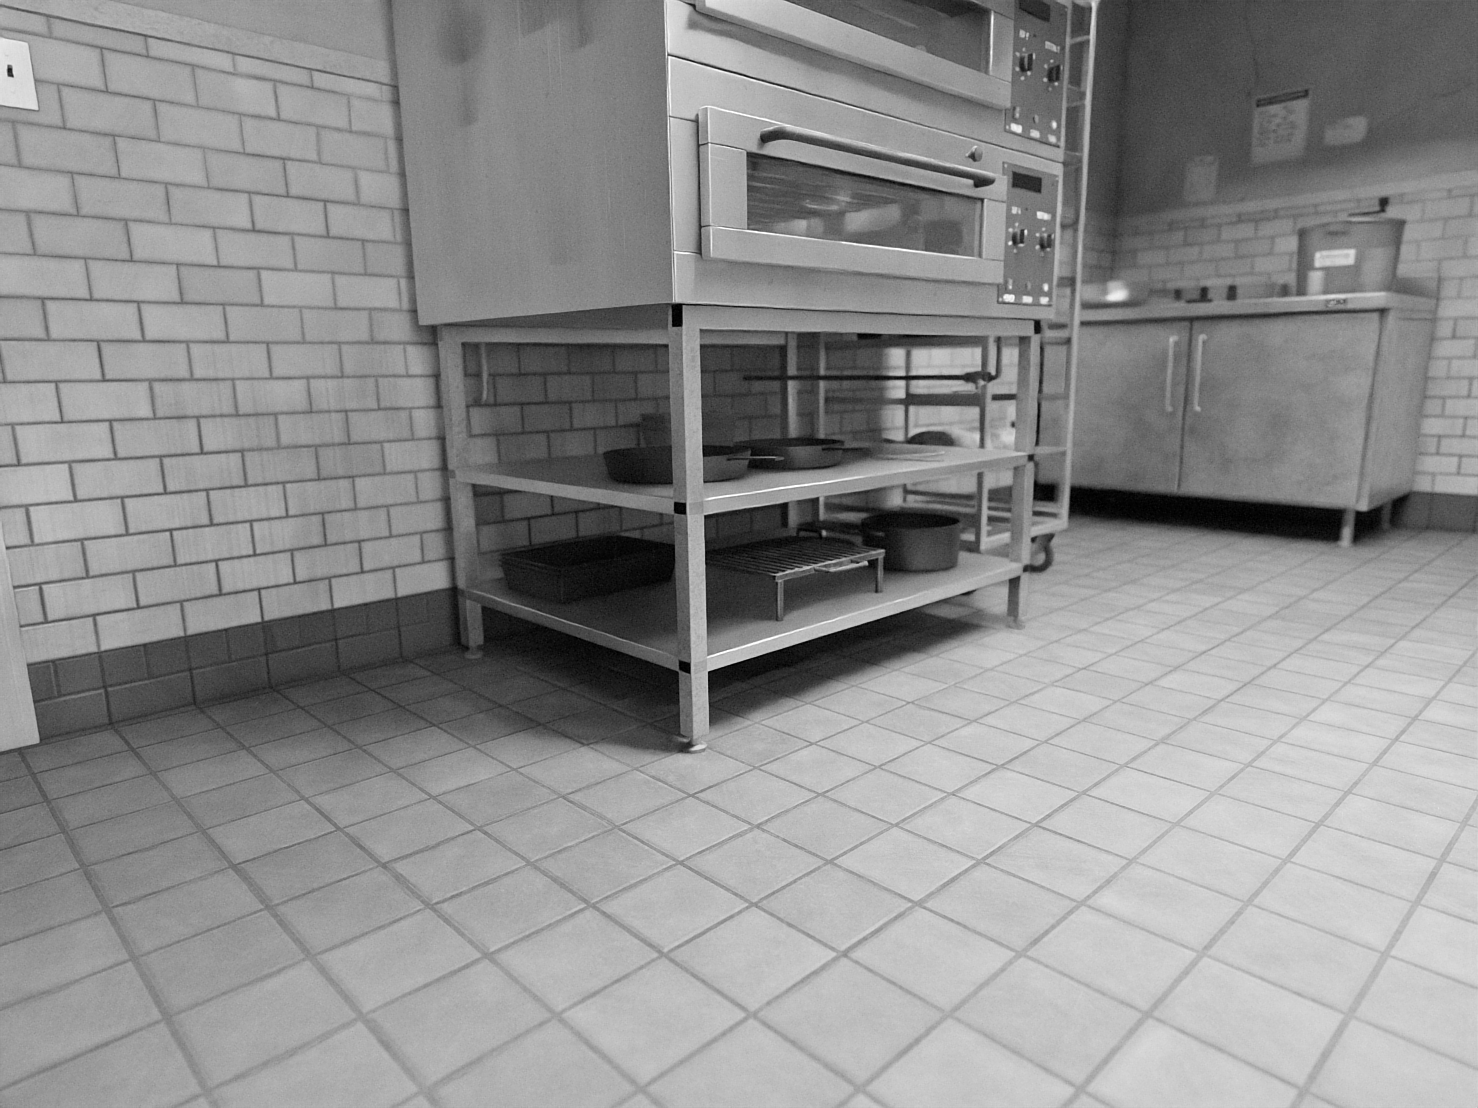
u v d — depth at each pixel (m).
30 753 1.778
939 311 2.026
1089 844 1.384
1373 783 1.572
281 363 2.052
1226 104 4.169
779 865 1.337
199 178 1.901
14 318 1.730
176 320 1.906
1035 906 1.229
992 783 1.589
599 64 1.567
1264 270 4.158
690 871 1.325
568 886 1.291
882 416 3.534
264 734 1.852
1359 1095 0.910
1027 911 1.218
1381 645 2.322
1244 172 4.157
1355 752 1.696
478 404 2.371
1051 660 2.239
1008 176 2.133
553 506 2.582
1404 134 3.736
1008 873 1.309
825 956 1.131
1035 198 2.224
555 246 1.736
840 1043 0.986
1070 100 2.826
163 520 1.937
